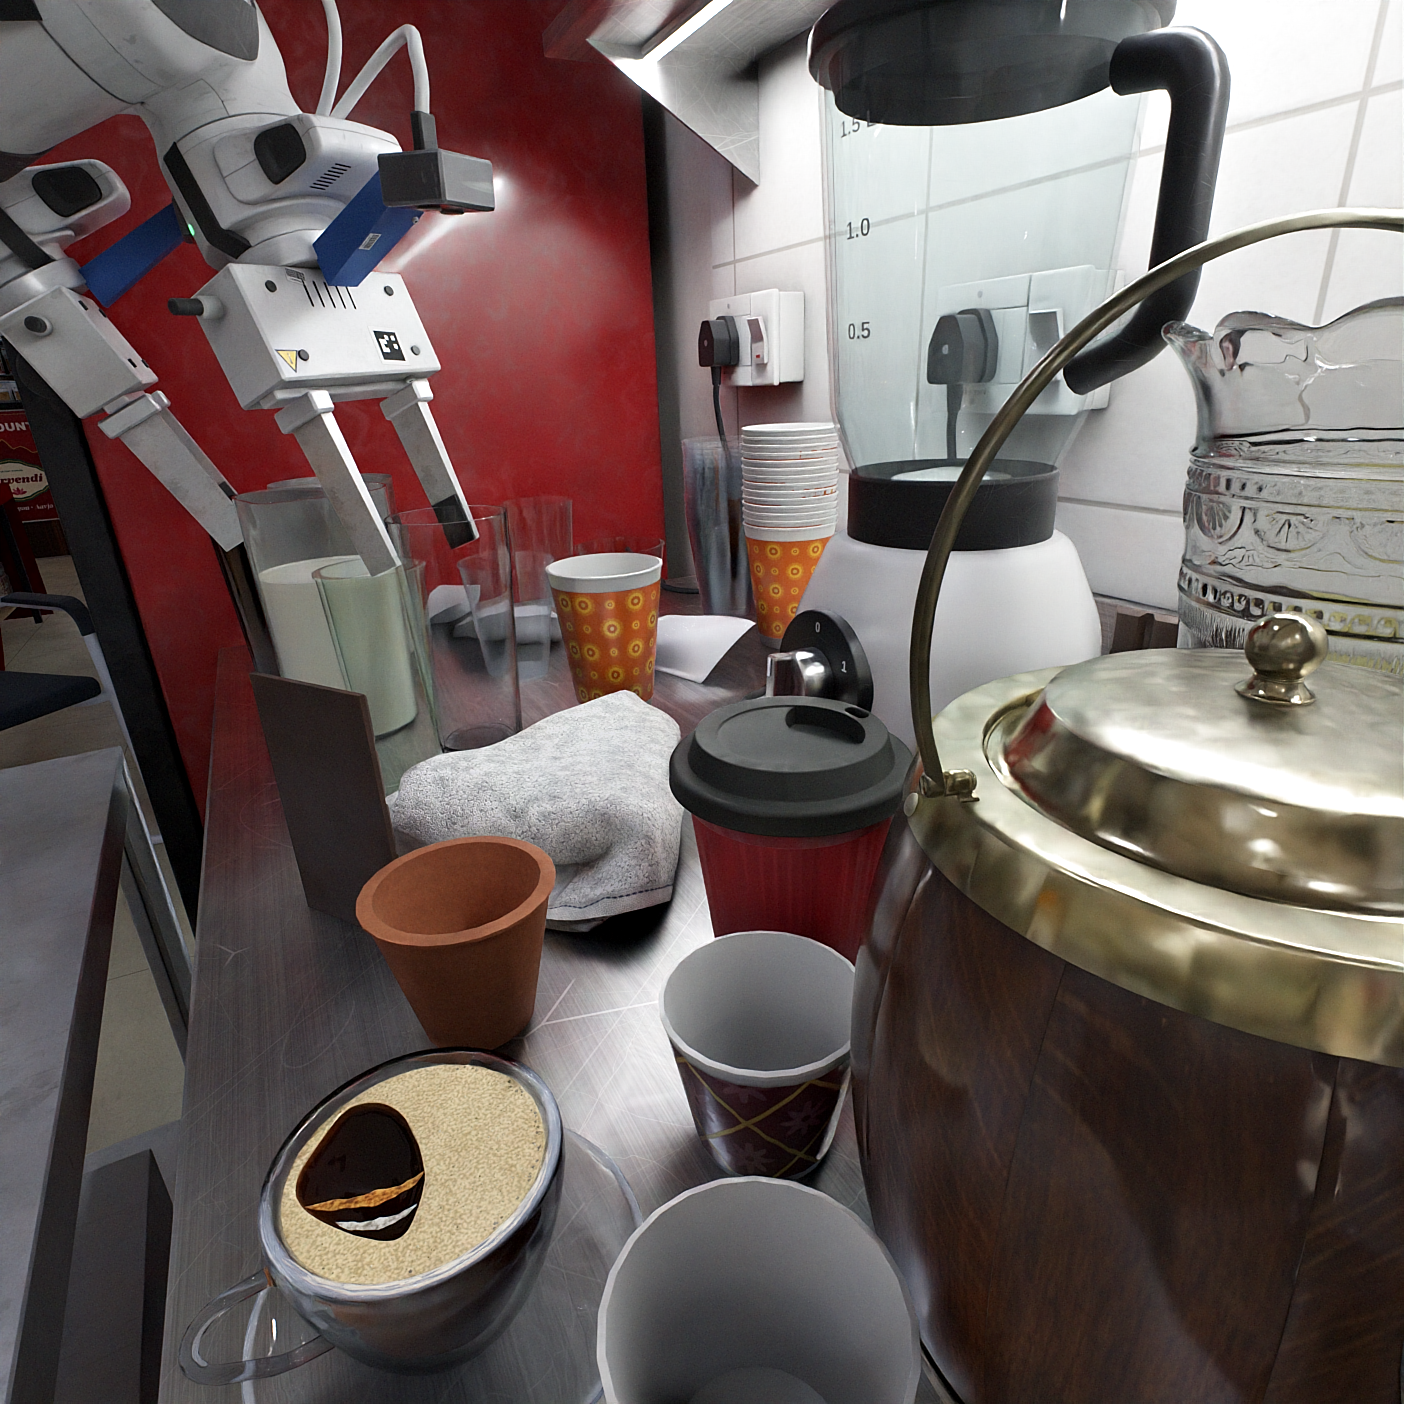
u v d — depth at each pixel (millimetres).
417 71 412
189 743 951
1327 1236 118
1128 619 398
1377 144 392
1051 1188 140
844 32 333
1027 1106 142
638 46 737
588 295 993
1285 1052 118
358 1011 338
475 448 990
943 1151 159
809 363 812
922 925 165
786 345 804
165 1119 1372
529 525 1048
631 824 387
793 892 301
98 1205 946
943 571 142
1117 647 405
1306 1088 117
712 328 840
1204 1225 125
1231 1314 126
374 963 366
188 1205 260
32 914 690
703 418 1043
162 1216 990
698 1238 197
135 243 541
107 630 883
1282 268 437
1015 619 384
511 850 333
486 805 403
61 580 5540
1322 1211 118
